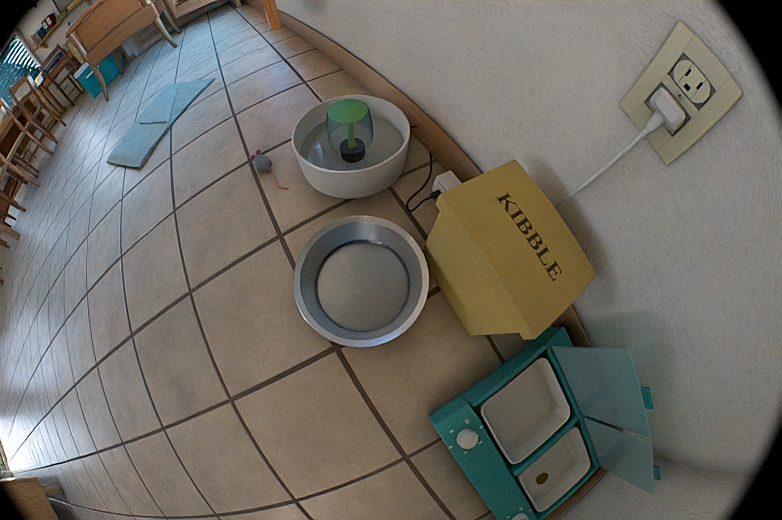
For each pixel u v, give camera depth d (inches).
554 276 7.83
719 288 2.85
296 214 16.05
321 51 22.54
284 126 18.53
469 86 10.89
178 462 10.86
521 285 7.75
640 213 5.97
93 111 27.51
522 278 7.82
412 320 12.11
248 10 33.31
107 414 11.12
